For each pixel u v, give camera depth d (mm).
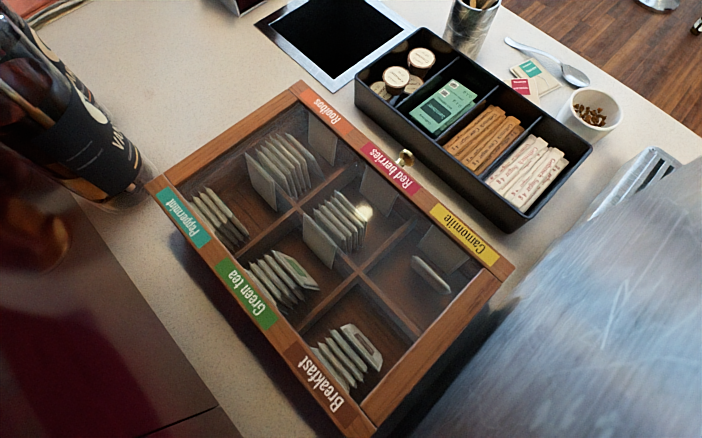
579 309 179
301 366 254
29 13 487
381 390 249
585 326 160
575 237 294
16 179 293
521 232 386
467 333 342
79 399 172
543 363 165
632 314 136
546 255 328
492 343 252
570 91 469
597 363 130
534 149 395
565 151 402
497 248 378
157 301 347
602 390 115
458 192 397
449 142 402
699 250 131
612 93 469
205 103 446
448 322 269
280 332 263
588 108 443
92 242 339
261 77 466
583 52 1744
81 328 219
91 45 482
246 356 329
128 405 202
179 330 337
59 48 479
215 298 350
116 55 476
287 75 468
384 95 427
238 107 445
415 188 315
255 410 312
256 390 318
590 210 372
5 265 198
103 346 225
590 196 406
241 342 334
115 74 462
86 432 160
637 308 136
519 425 140
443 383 274
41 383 158
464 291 279
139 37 490
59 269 249
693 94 1657
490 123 408
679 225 160
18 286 195
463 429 180
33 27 493
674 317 113
